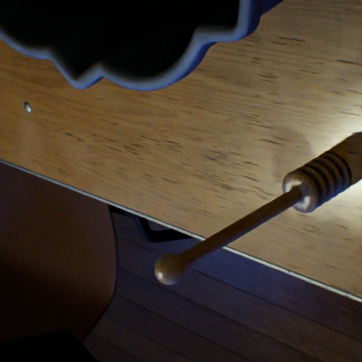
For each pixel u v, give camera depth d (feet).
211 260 5.856
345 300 5.054
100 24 1.246
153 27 1.188
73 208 3.957
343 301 5.070
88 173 1.901
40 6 1.311
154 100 1.631
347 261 1.424
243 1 0.909
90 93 1.776
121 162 1.791
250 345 5.909
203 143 1.575
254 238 1.574
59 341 0.398
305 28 1.298
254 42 1.385
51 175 2.023
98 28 1.241
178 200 1.698
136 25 1.260
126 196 1.827
